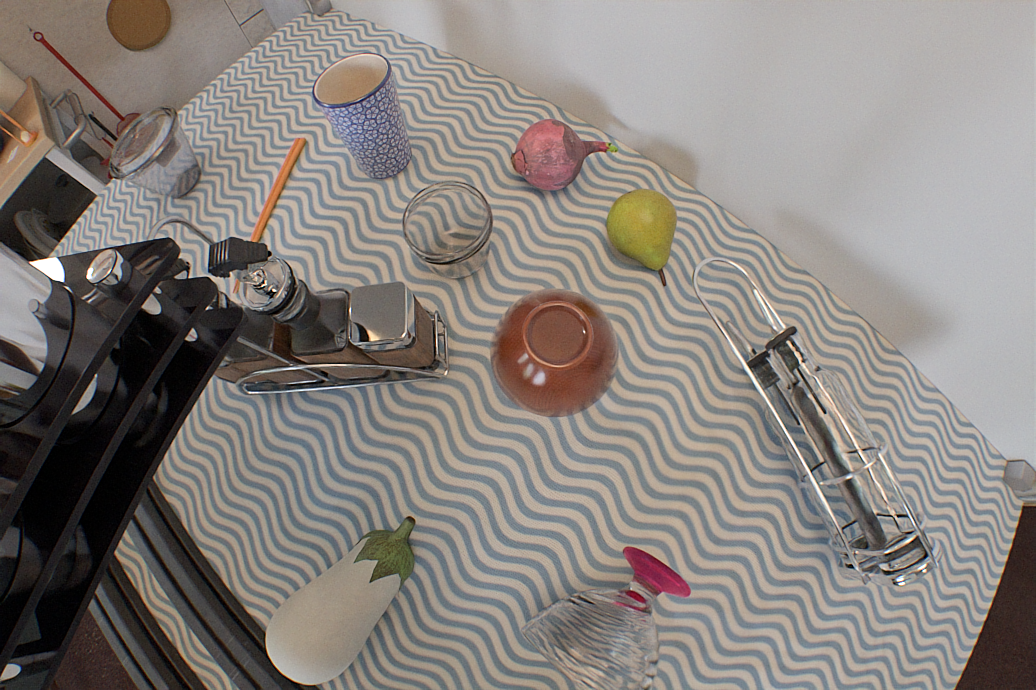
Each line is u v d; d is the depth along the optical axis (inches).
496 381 14.67
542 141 14.76
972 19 5.40
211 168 18.50
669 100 14.40
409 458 13.87
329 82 13.98
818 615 11.57
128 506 3.08
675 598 12.18
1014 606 32.43
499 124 18.61
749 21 9.74
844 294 15.26
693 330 15.27
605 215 16.89
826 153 11.37
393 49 20.94
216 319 4.13
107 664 31.82
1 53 17.57
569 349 12.85
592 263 16.18
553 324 13.11
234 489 13.33
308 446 13.95
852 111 9.60
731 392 14.48
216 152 18.88
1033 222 7.10
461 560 12.75
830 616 11.51
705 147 15.08
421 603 12.23
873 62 8.03
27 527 2.22
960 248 9.60
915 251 11.14
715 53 11.44
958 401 13.54
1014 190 7.09
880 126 9.23
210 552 12.46
